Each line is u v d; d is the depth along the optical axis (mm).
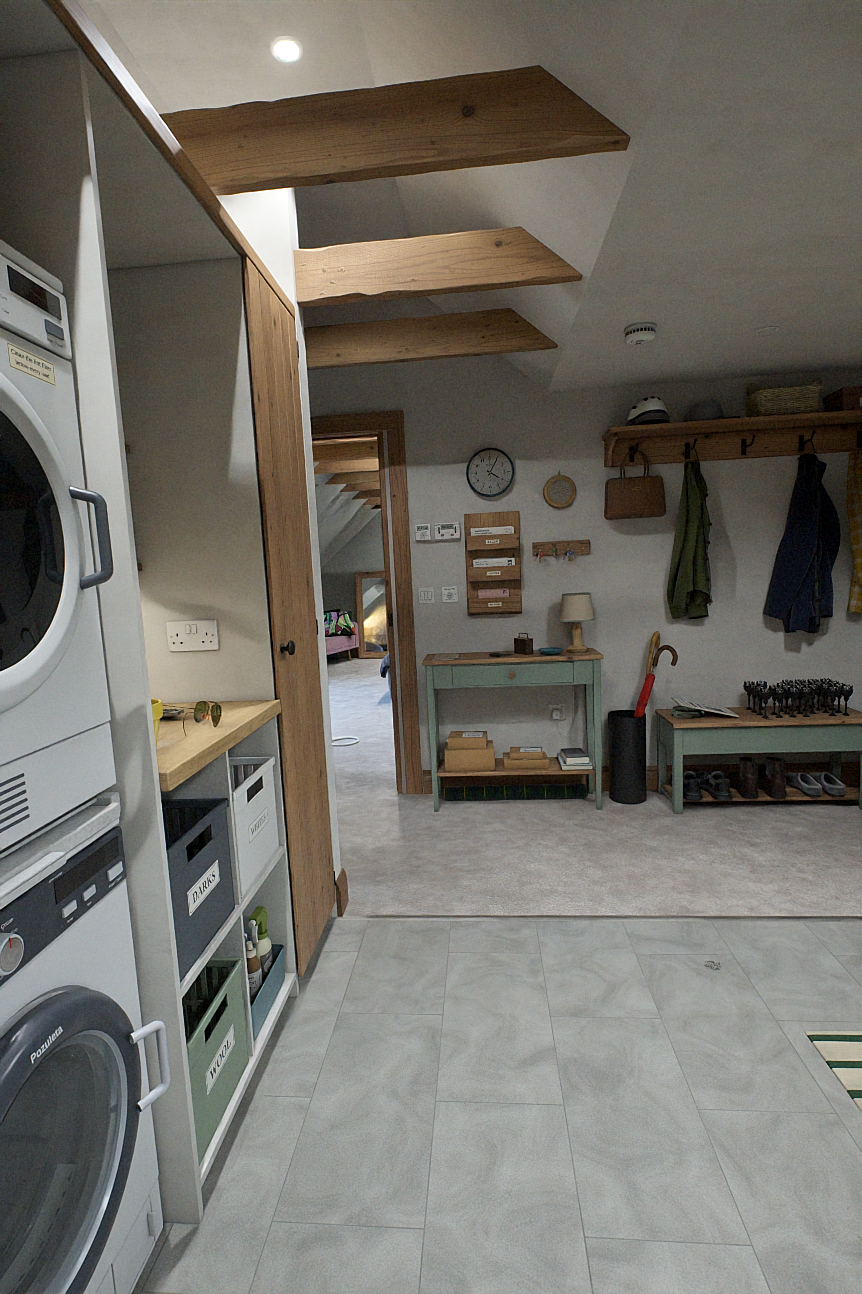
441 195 2226
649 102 1277
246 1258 1193
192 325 1707
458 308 3137
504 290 2569
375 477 6306
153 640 1829
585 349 2703
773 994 1839
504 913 2342
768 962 1984
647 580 3404
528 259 2051
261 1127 1477
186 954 1275
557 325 2515
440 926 2277
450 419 3392
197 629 1803
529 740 3571
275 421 1862
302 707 2026
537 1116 1470
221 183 1483
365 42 1748
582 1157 1362
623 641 3455
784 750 3096
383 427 3409
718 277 2073
